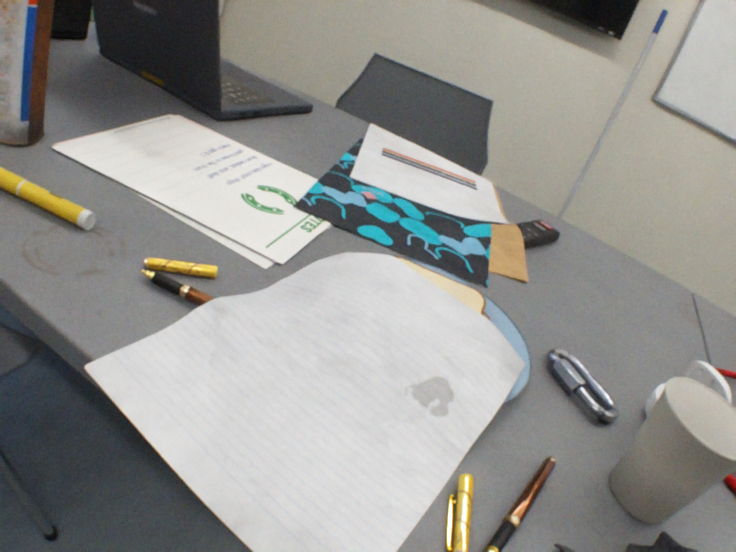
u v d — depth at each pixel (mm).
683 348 632
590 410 441
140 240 441
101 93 690
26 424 1000
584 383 457
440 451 352
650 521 355
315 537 276
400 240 604
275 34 2870
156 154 581
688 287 2407
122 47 784
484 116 1292
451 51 2504
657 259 2430
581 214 2520
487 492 339
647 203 2363
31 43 449
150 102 718
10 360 577
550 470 363
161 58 738
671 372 567
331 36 2737
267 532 276
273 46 2903
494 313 507
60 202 420
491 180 2656
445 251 619
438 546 293
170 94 771
